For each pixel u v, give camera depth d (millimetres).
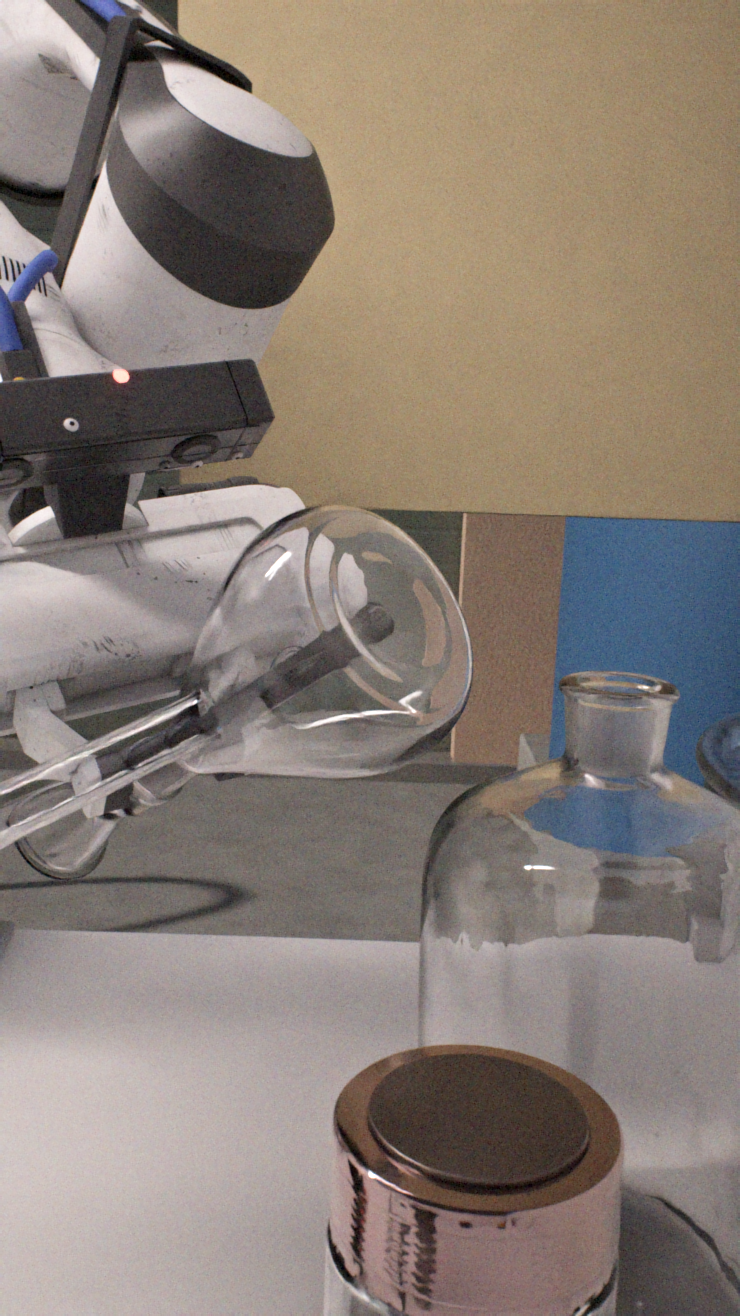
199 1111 705
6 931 889
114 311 559
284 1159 666
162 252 535
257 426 460
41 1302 565
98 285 559
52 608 457
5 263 533
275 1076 741
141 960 876
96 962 872
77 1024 791
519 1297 268
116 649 454
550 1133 288
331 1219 294
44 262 534
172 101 527
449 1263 266
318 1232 613
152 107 528
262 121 535
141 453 448
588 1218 272
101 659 451
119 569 481
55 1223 614
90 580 470
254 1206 629
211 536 504
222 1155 667
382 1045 779
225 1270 586
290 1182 648
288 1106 712
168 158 519
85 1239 604
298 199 538
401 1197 268
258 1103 714
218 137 520
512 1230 264
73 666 446
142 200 527
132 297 552
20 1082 728
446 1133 286
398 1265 271
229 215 523
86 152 581
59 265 591
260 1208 628
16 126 687
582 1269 274
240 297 550
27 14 642
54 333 517
